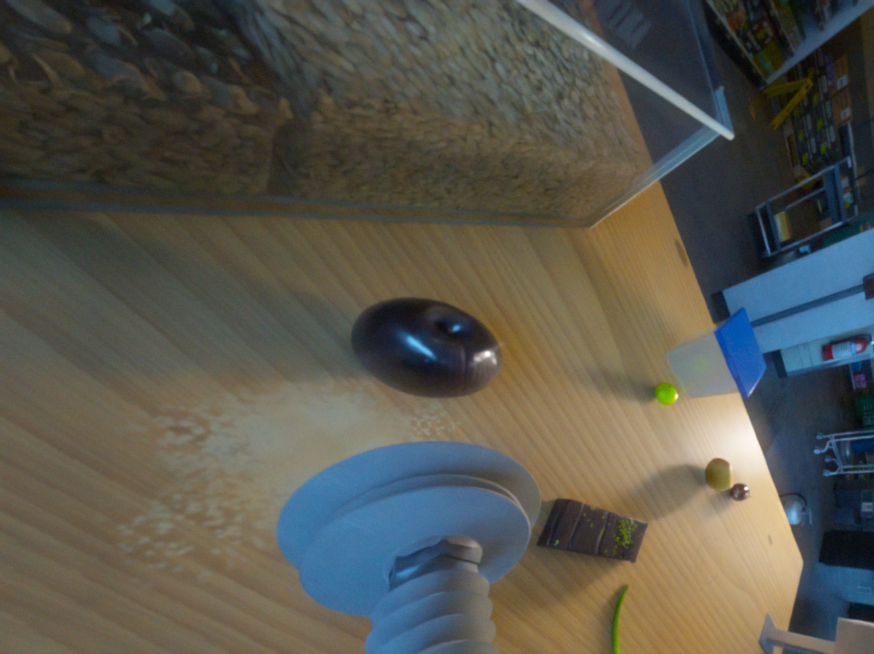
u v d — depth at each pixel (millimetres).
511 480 81
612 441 343
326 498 60
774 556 705
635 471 368
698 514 469
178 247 142
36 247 118
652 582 374
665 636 384
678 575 416
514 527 75
